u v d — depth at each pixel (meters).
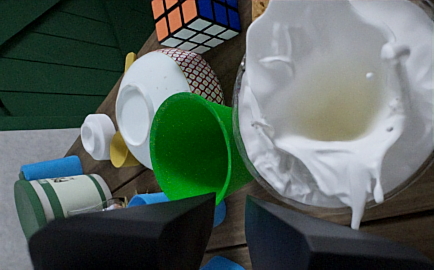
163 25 0.235
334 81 0.106
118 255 0.057
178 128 0.212
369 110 0.103
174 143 0.218
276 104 0.111
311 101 0.115
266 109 0.111
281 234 0.075
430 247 0.188
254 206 0.107
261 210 0.097
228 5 0.235
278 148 0.114
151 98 0.260
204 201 0.099
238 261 0.318
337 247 0.056
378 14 0.086
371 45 0.086
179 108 0.192
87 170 0.553
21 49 0.875
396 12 0.083
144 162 0.306
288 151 0.110
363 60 0.093
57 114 0.896
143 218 0.063
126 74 0.287
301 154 0.105
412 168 0.089
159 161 0.211
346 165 0.091
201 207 0.095
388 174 0.094
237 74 0.263
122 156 0.405
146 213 0.068
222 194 0.168
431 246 0.188
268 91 0.108
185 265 0.085
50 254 0.058
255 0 0.204
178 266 0.077
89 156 0.532
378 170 0.079
